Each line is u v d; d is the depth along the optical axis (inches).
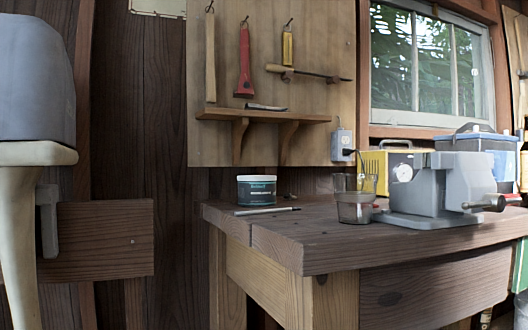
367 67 51.11
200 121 40.87
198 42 40.54
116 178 41.12
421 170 23.72
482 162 21.85
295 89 45.83
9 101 19.57
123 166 41.40
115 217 32.54
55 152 20.98
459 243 22.92
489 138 41.48
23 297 24.09
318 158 47.57
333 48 48.04
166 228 43.60
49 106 21.46
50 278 30.26
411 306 23.33
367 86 51.20
